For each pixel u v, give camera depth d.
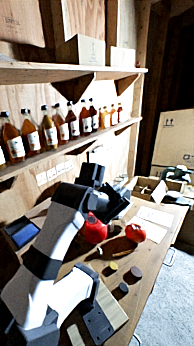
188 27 2.060
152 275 0.505
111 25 1.042
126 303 0.449
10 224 0.598
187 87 2.911
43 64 0.499
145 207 0.814
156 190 1.005
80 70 0.627
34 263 0.211
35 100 0.715
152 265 0.534
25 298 0.189
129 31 1.271
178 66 2.397
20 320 0.176
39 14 0.724
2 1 0.610
